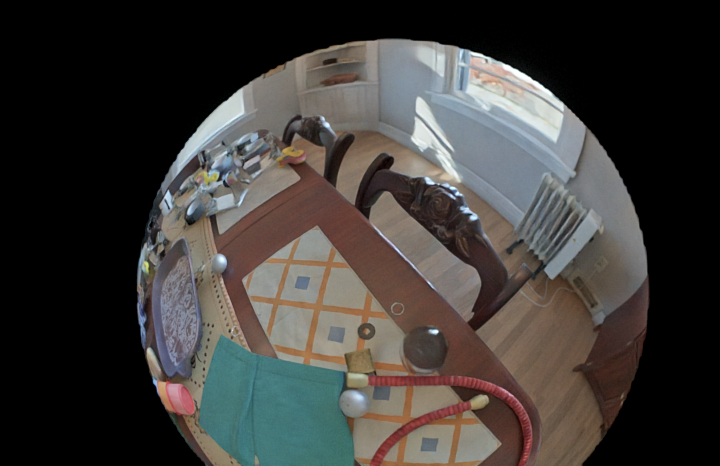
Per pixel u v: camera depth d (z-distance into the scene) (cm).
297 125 60.0
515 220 140.2
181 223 51.0
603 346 80.8
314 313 39.0
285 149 56.2
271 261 43.2
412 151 176.2
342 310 39.3
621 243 69.8
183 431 24.2
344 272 42.1
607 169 50.7
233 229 47.4
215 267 39.1
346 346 36.9
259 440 29.0
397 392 34.1
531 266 131.7
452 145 142.8
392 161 46.6
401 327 38.3
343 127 190.7
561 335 113.4
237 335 36.6
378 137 187.3
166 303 37.9
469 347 37.0
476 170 142.7
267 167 56.4
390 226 141.2
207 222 49.1
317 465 28.1
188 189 60.5
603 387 74.3
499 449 29.4
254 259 43.6
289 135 65.0
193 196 55.7
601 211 75.3
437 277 127.7
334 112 171.9
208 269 42.7
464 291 124.5
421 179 39.7
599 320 109.3
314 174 53.9
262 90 105.6
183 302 38.3
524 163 105.9
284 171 55.1
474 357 36.3
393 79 123.2
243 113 120.8
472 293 124.1
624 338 59.5
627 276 73.2
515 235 141.0
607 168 50.0
